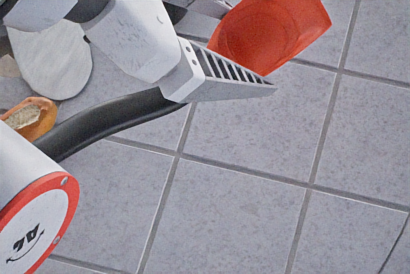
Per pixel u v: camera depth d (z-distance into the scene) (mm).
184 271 901
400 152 943
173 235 915
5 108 970
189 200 928
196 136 954
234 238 913
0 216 551
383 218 917
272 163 941
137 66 711
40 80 978
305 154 944
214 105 967
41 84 976
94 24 703
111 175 940
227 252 907
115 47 706
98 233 917
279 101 967
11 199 555
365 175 935
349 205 923
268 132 954
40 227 593
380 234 911
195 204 927
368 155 943
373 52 987
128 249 910
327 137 951
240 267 901
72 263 907
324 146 947
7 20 654
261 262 903
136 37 701
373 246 907
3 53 1028
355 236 911
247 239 912
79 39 996
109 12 697
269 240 911
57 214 601
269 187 932
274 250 907
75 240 915
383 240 909
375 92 969
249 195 929
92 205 928
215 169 940
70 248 912
